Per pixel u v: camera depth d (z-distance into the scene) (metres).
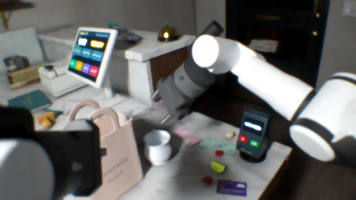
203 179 0.650
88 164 0.317
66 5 1.607
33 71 1.361
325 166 1.609
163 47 0.803
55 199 0.229
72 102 0.916
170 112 0.588
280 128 2.110
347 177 1.487
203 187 0.650
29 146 0.163
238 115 2.390
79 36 0.853
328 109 0.308
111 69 0.953
